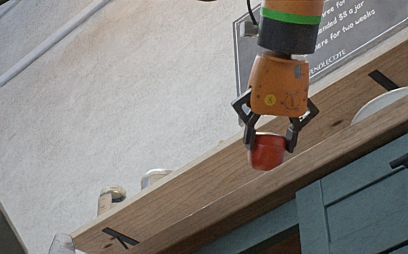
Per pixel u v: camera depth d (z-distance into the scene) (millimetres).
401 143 1197
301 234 1256
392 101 1319
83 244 2480
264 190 1323
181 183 2257
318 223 1241
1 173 3435
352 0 2368
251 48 2599
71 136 3166
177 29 2967
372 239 1160
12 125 3551
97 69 3246
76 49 3439
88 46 3378
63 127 3238
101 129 3037
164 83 2878
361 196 1216
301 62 1497
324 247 1214
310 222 1253
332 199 1243
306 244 1240
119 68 3133
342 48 2312
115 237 2448
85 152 3047
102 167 2925
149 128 2826
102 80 3183
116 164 2872
